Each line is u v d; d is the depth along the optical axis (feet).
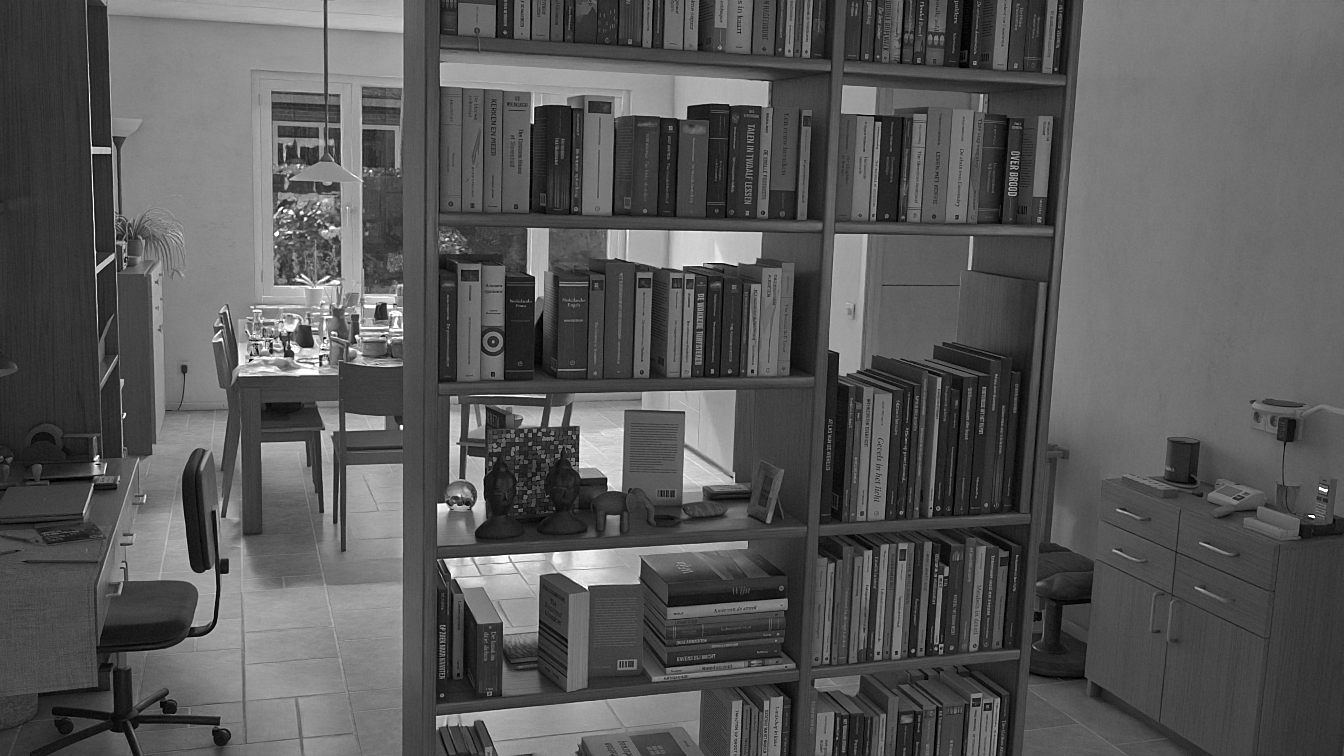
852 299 23.059
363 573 18.613
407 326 8.945
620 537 8.798
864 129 8.920
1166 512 13.647
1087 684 15.426
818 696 9.877
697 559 9.598
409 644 9.158
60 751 12.809
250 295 29.944
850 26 8.744
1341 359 12.842
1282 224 13.536
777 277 8.870
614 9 8.249
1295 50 13.329
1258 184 13.845
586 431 29.081
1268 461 13.779
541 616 9.129
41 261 13.383
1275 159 13.612
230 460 21.077
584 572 19.005
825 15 8.787
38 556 10.464
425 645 8.479
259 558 19.135
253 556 19.229
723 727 9.494
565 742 13.398
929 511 9.543
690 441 26.978
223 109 29.127
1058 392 17.297
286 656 15.434
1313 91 13.116
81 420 13.747
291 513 21.594
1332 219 12.917
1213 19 14.437
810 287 9.095
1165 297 15.266
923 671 10.564
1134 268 15.785
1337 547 12.460
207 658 15.291
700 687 9.165
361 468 24.886
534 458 9.062
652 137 8.453
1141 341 15.686
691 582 9.067
